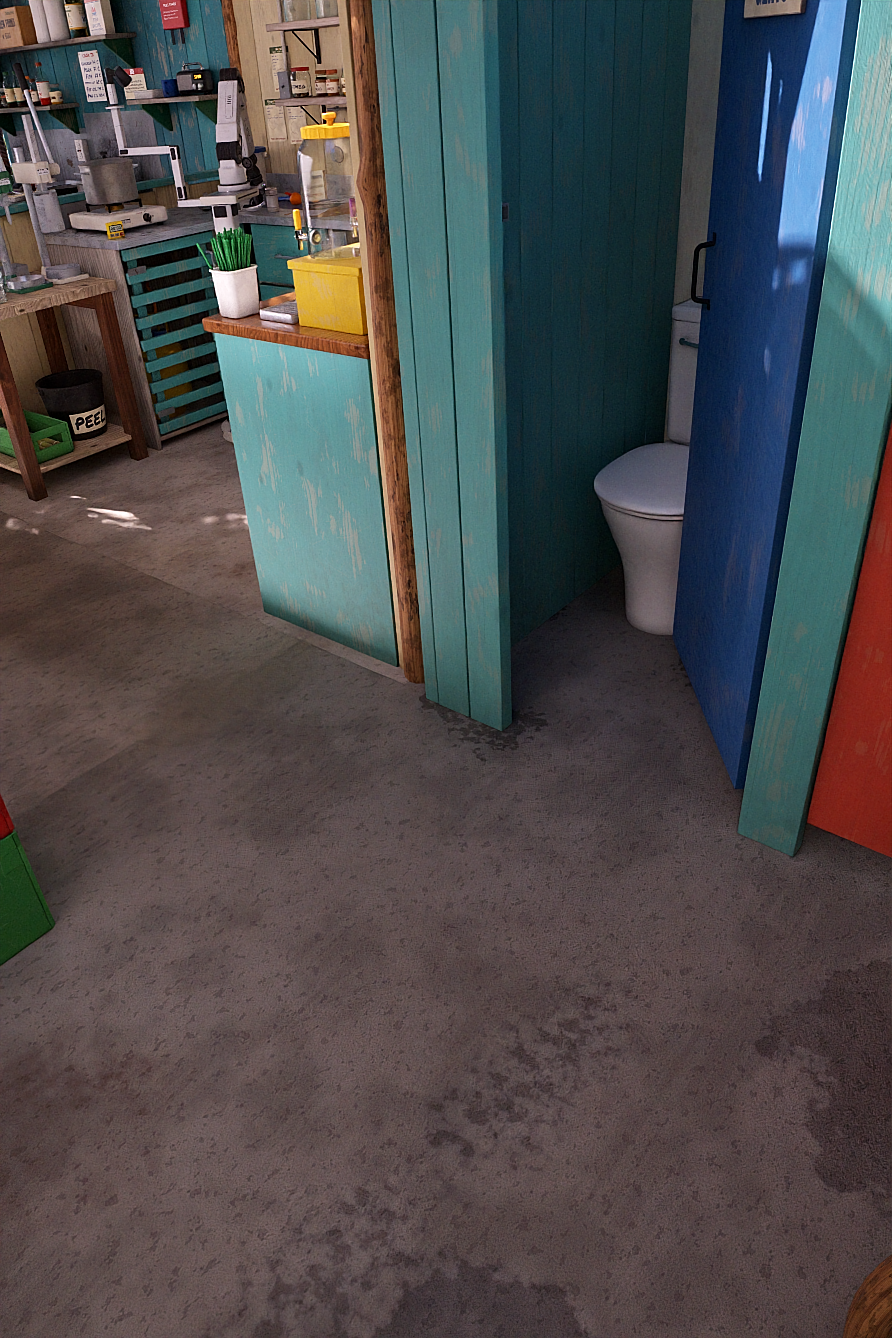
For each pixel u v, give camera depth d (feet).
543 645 8.895
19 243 13.191
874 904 6.079
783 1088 5.052
